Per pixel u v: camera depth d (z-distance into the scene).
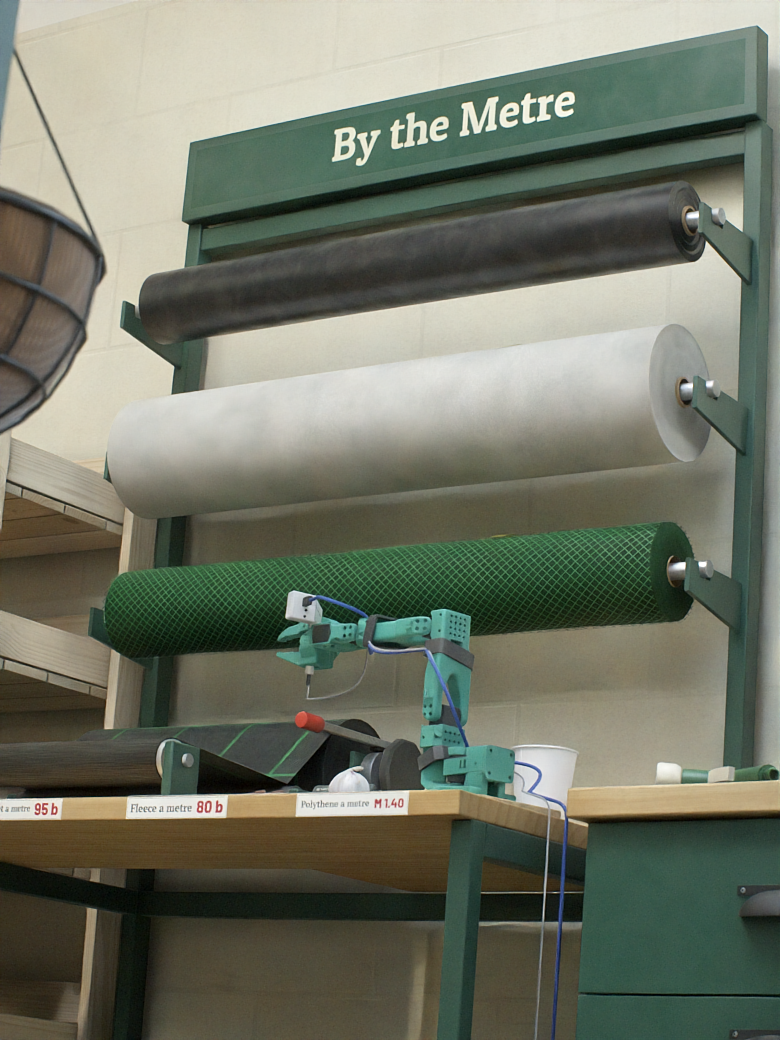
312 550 4.000
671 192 3.500
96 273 1.639
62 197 4.535
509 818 2.881
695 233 3.538
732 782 2.751
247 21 4.379
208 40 4.423
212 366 4.219
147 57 4.501
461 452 3.580
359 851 3.201
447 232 3.703
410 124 3.995
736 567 3.484
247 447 3.775
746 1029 2.681
